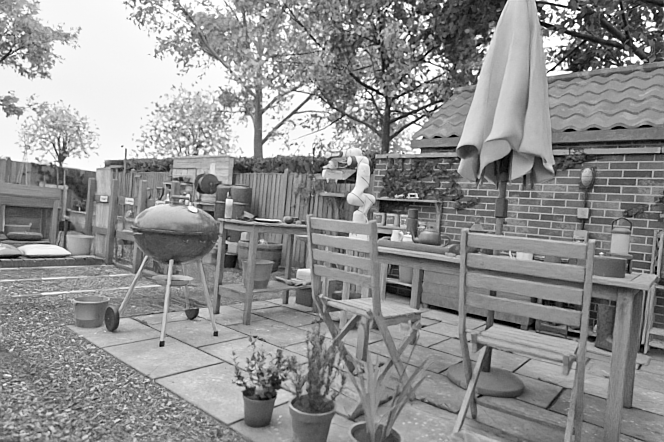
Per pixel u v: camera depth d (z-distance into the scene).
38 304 3.400
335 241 2.073
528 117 2.290
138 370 2.273
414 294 3.197
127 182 10.290
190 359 2.494
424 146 5.590
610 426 1.853
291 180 6.789
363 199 3.575
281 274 6.018
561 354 1.660
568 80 5.660
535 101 2.305
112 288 4.208
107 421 1.748
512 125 2.245
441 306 4.535
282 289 3.668
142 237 2.752
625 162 3.988
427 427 1.920
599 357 3.324
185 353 2.586
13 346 2.456
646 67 5.125
